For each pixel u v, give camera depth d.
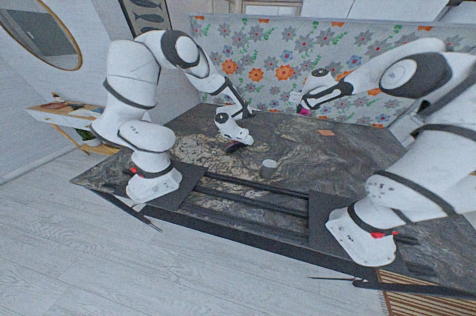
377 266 0.486
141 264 1.129
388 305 1.016
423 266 0.497
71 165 1.880
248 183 0.737
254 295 1.026
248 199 0.669
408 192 0.307
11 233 1.250
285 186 0.768
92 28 1.003
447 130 0.283
